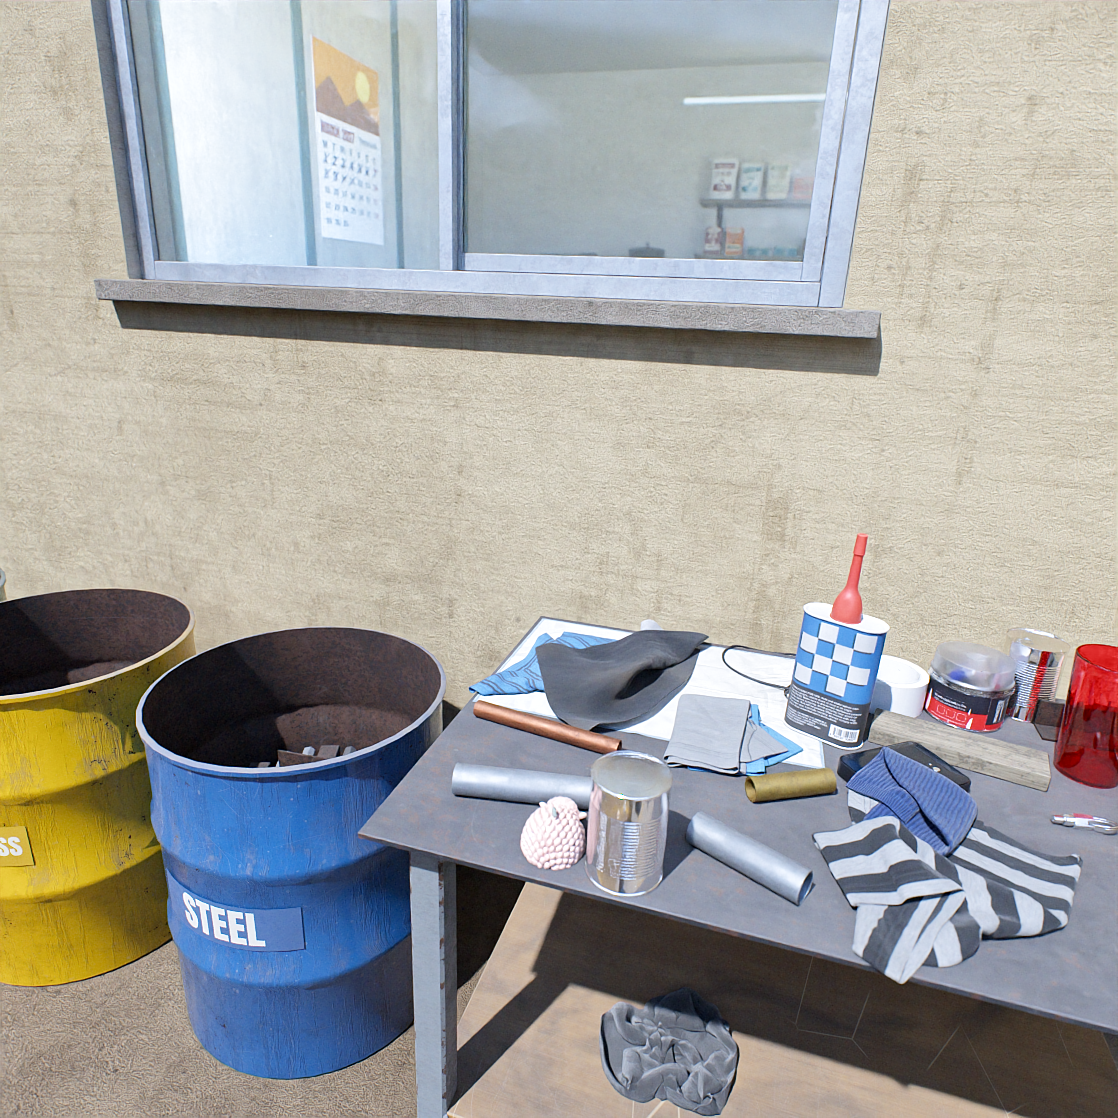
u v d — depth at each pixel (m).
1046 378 1.043
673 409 1.206
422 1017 0.867
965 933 0.645
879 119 1.010
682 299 1.181
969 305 1.044
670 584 1.298
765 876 0.702
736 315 1.104
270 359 1.396
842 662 0.921
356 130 2.072
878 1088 0.963
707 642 1.233
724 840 0.733
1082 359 1.024
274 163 1.783
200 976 1.116
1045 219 0.990
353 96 2.039
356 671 1.400
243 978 1.068
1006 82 0.959
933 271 1.044
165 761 0.998
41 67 1.354
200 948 1.091
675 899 0.697
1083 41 0.925
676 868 0.736
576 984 1.091
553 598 1.373
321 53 1.888
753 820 0.809
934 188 1.015
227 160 1.640
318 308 1.298
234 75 1.628
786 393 1.149
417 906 0.815
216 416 1.470
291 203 1.860
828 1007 1.072
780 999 1.081
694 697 1.018
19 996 1.257
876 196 1.037
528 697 1.038
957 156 0.997
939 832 0.792
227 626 1.627
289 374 1.394
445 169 1.231
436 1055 0.880
